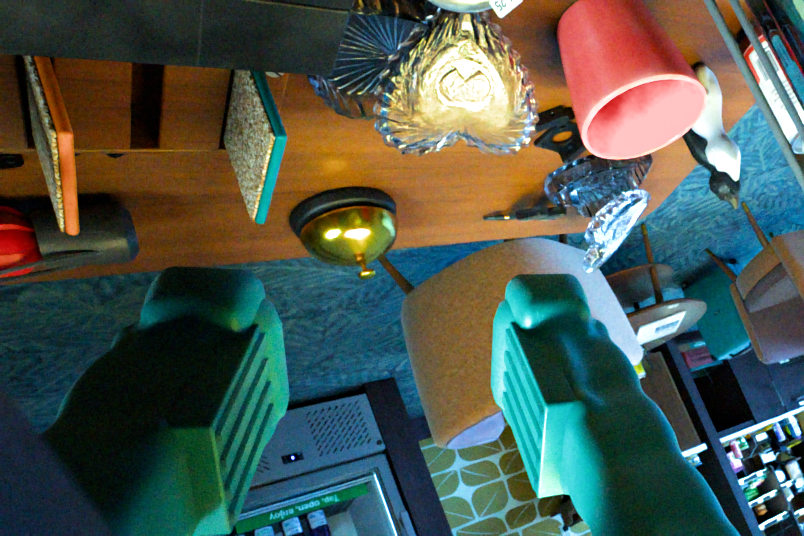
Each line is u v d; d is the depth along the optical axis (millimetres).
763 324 4077
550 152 746
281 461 3306
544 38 587
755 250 4519
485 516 4664
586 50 547
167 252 626
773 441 6094
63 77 385
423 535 3543
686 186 3196
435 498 3649
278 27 358
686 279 4446
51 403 2539
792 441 6260
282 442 3341
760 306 3961
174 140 457
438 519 3616
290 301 2614
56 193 380
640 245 3600
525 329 144
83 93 398
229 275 125
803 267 3573
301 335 2896
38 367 2305
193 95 432
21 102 388
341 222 643
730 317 4277
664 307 3202
